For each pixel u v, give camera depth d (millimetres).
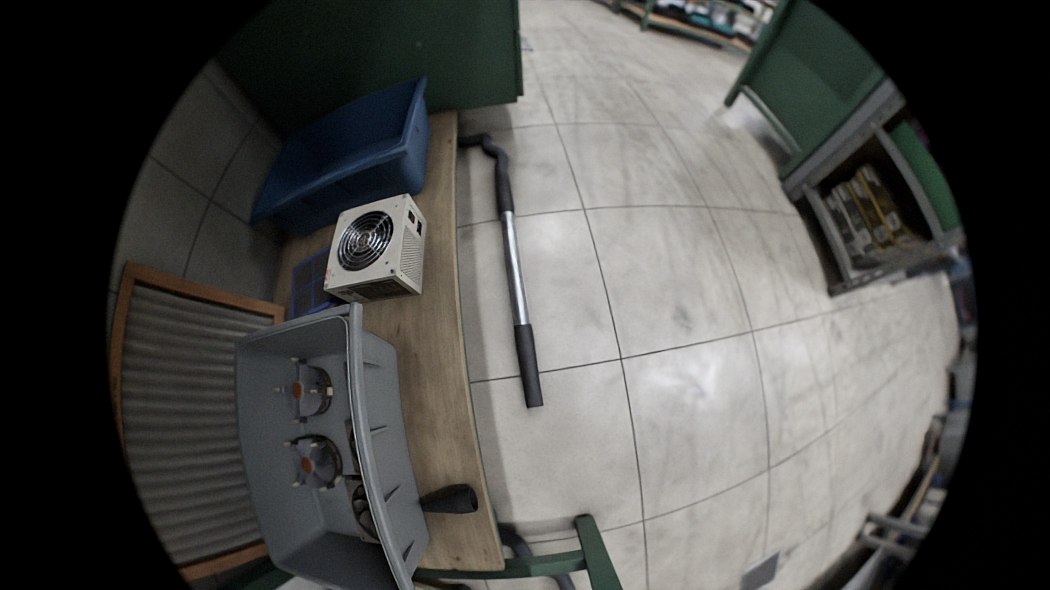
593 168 660
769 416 527
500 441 525
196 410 178
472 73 413
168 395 129
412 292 390
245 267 338
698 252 610
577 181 649
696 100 775
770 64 438
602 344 564
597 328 571
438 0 208
